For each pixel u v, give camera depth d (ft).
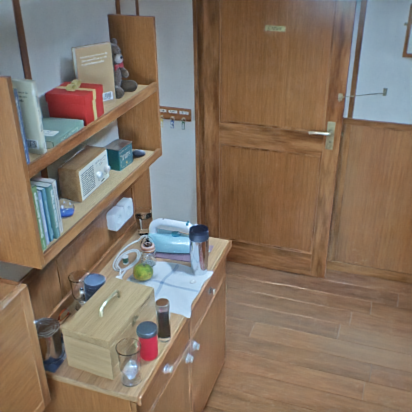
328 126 10.173
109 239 7.874
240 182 11.366
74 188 6.147
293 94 10.147
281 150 10.715
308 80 9.938
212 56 10.291
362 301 11.134
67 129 5.521
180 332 6.541
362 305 11.023
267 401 8.909
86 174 6.226
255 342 10.113
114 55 6.499
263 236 11.793
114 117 6.147
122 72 6.786
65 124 5.648
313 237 11.393
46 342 5.899
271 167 10.978
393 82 9.906
